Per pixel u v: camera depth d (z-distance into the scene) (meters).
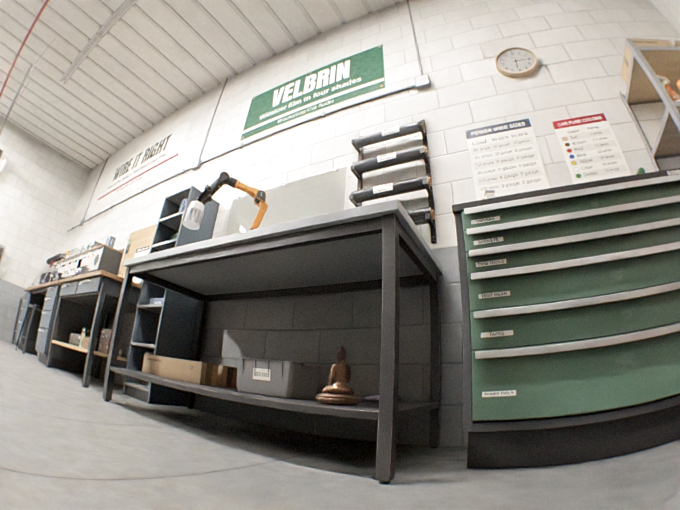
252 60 3.654
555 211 1.066
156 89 4.036
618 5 1.652
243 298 2.261
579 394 0.821
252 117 3.213
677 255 0.772
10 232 4.255
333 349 1.870
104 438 0.859
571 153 1.577
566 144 1.607
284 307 2.145
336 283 1.948
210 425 1.602
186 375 1.631
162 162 3.921
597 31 1.704
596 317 0.877
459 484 0.786
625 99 1.441
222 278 2.015
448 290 1.681
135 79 3.831
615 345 0.813
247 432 1.559
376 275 1.774
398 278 1.082
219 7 2.966
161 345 2.171
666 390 0.658
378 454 0.864
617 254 0.878
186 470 0.765
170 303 2.306
